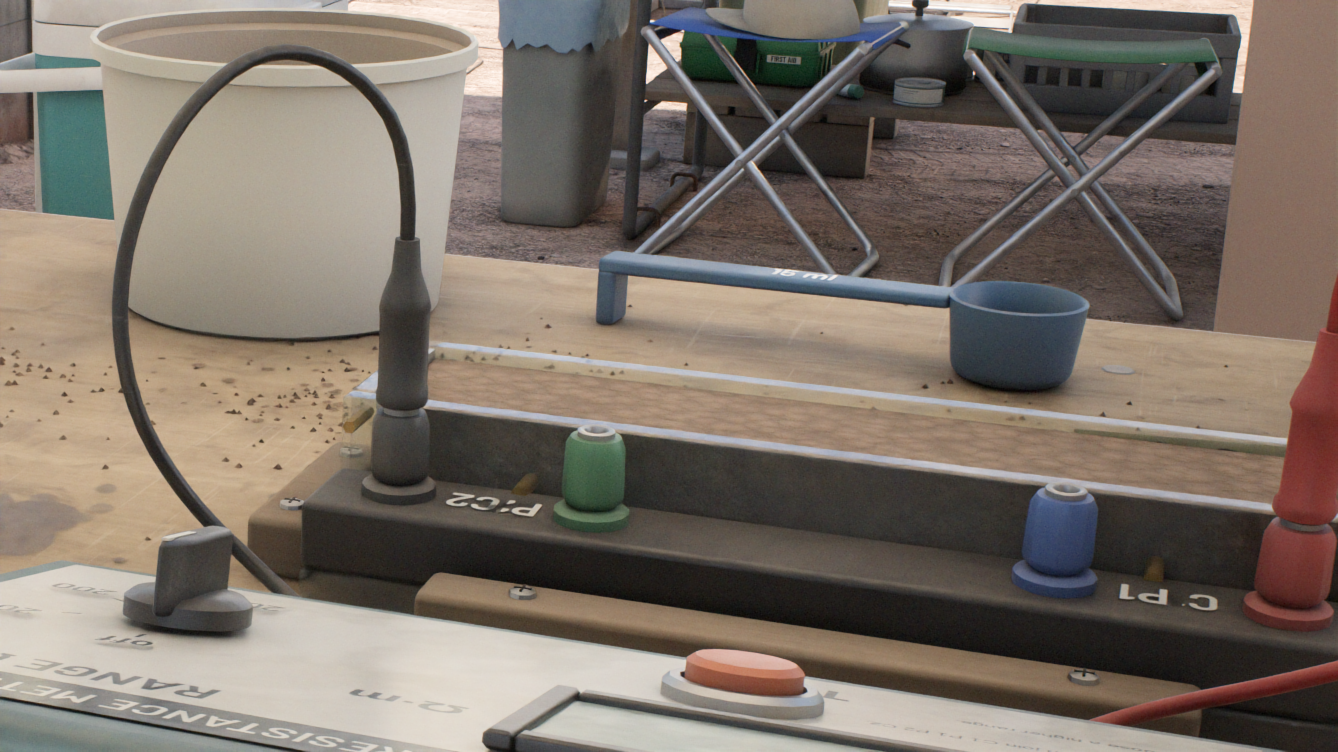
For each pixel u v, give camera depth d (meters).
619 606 0.476
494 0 7.242
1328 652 0.436
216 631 0.358
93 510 0.567
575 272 0.792
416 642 0.366
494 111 5.468
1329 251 3.083
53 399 0.651
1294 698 0.441
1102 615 0.450
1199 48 3.763
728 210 4.505
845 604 0.467
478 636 0.377
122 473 0.593
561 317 0.738
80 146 2.616
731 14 3.966
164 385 0.664
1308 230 3.128
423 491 0.503
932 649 0.457
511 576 0.492
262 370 0.679
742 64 4.293
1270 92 3.201
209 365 0.683
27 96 4.983
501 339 0.713
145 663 0.327
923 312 0.748
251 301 0.701
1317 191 3.103
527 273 0.790
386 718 0.306
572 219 4.351
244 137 0.681
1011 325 0.656
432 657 0.354
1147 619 0.447
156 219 0.707
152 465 0.599
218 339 0.709
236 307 0.703
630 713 0.317
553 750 0.289
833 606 0.468
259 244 0.693
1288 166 3.167
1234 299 3.315
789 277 0.698
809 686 0.345
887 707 0.350
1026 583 0.459
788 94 4.231
